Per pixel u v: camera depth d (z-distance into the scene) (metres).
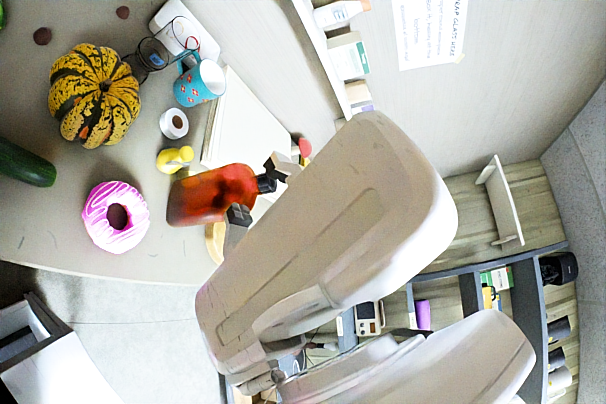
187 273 0.383
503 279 1.105
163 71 0.393
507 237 1.061
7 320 0.265
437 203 0.074
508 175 1.418
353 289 0.080
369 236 0.091
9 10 0.087
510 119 0.939
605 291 0.672
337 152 0.117
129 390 0.655
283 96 0.794
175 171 0.379
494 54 0.603
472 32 0.539
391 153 0.093
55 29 0.167
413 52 0.631
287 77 0.714
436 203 0.074
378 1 0.479
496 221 1.320
